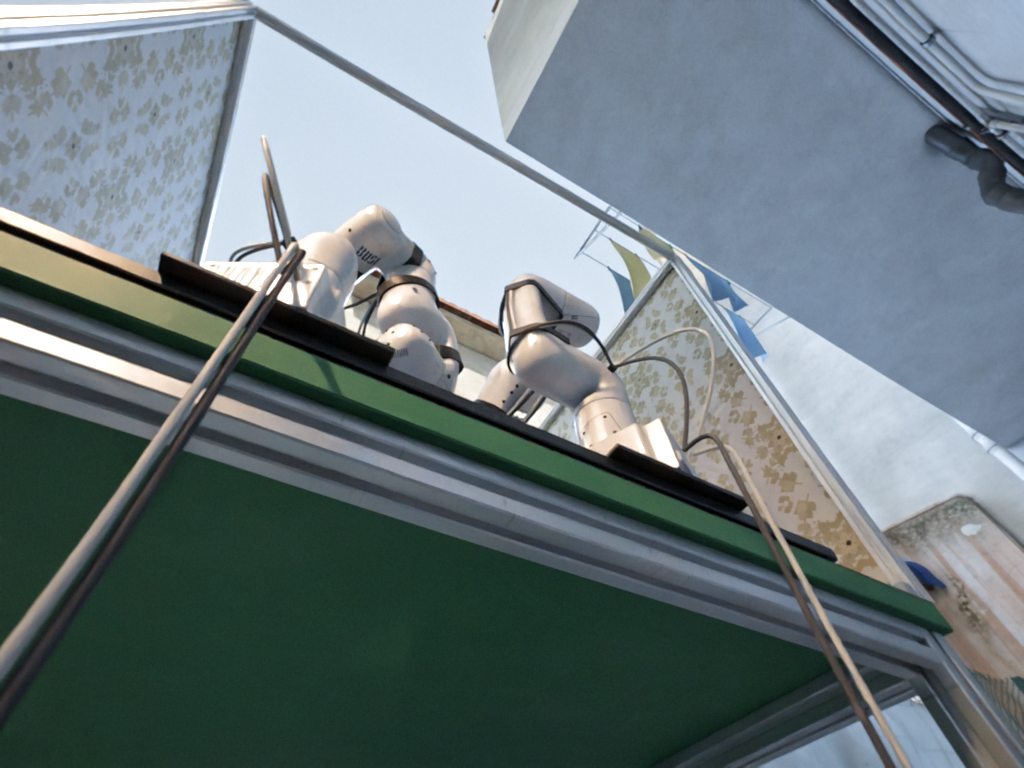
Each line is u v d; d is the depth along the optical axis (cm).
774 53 220.1
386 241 79.4
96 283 33.0
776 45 218.4
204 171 117.8
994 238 273.4
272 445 33.6
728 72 223.5
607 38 214.8
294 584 49.8
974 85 178.9
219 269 45.1
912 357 317.3
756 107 232.0
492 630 56.0
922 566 400.1
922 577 395.2
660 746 77.4
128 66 74.0
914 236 270.9
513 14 446.3
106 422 32.0
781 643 60.0
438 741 73.4
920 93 228.7
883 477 473.2
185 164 105.9
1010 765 48.8
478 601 52.5
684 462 55.0
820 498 79.2
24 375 30.3
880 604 55.6
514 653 59.1
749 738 71.1
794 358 611.8
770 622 49.4
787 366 616.7
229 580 49.1
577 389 72.7
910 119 237.6
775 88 227.8
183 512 43.3
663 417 120.8
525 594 52.1
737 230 265.8
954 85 200.0
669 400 121.2
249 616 52.9
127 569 47.6
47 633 15.4
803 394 582.3
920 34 169.5
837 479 77.1
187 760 74.0
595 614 54.8
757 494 46.2
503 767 80.3
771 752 69.6
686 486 54.4
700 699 68.2
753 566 49.8
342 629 54.9
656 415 123.5
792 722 66.0
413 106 115.8
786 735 66.1
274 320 40.9
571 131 235.5
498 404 92.4
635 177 248.5
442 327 77.0
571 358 72.1
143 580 48.6
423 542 46.6
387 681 62.2
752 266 277.9
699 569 45.1
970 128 207.6
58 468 39.8
